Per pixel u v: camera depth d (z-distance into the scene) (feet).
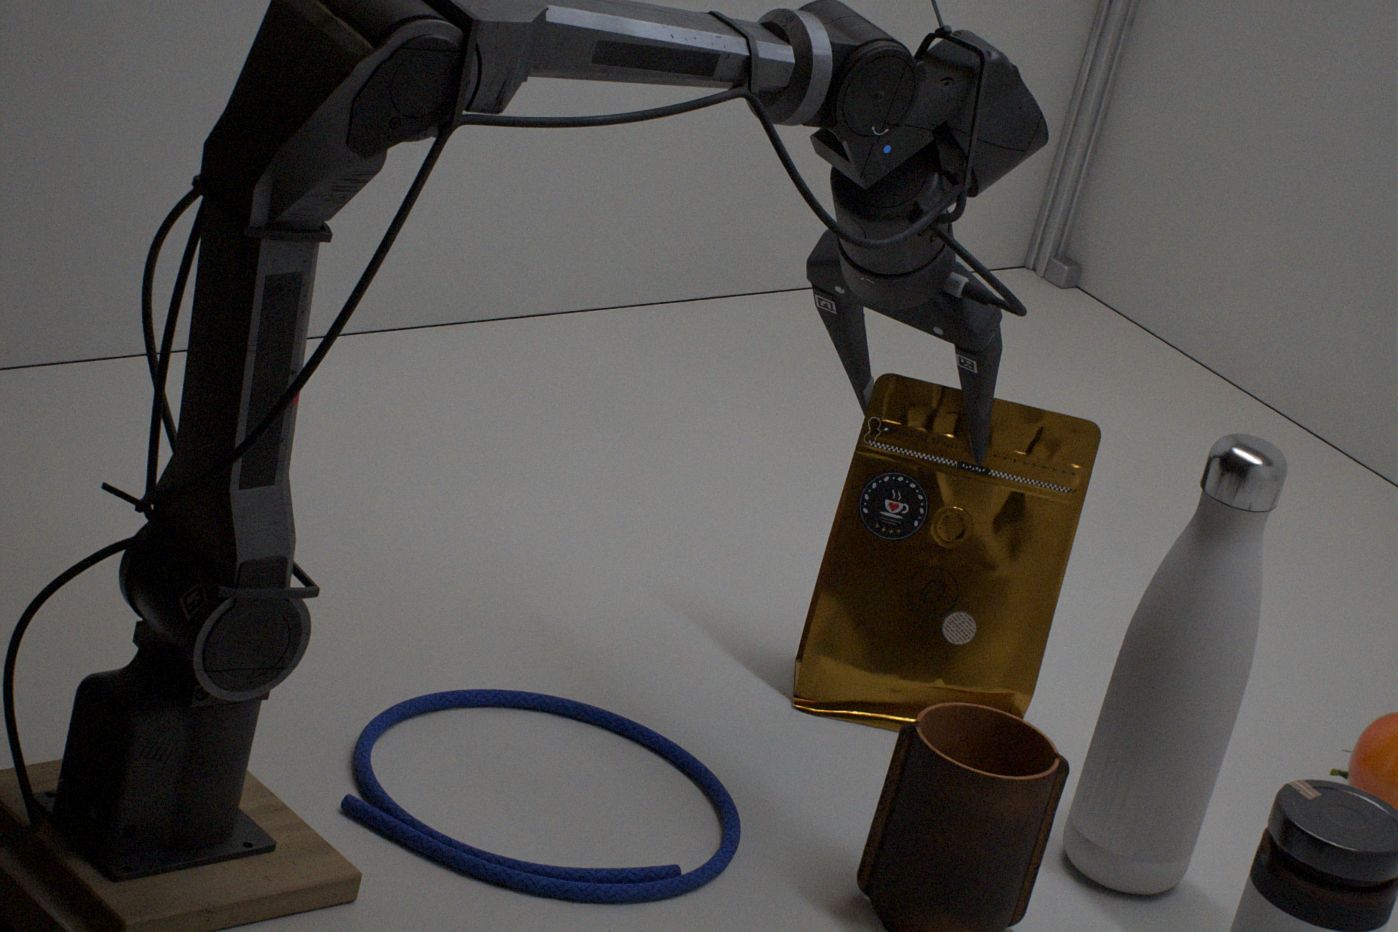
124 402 8.173
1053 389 9.402
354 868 6.663
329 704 7.254
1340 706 8.234
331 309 8.674
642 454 8.537
